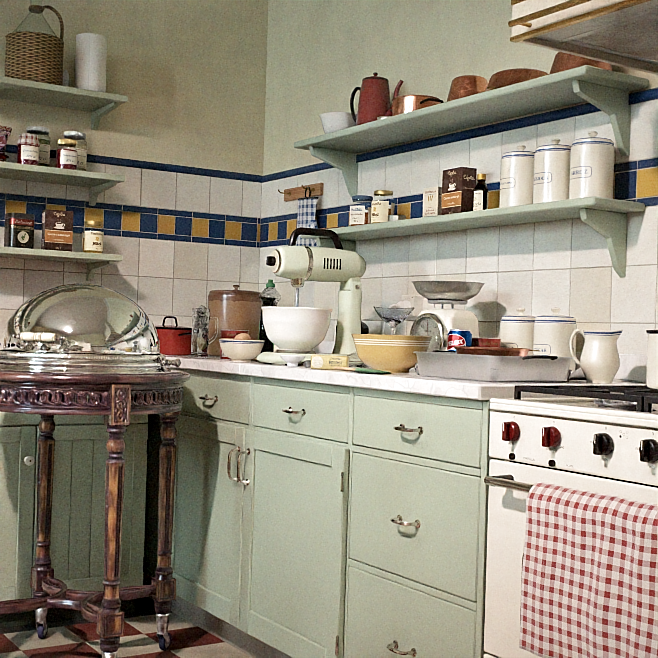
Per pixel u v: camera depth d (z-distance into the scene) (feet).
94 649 10.683
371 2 12.468
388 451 8.398
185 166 13.920
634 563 5.946
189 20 13.943
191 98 13.977
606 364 8.233
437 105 10.097
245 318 12.752
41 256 12.176
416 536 8.029
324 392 9.186
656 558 5.839
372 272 12.257
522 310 9.557
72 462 11.479
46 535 10.838
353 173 12.521
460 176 10.343
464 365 8.073
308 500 9.278
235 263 14.344
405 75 11.859
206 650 10.748
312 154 12.248
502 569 7.210
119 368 9.445
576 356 9.388
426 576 7.913
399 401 8.263
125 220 13.477
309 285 13.427
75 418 11.466
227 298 12.723
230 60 14.282
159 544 10.572
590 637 6.198
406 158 11.760
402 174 11.815
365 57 12.542
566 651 6.378
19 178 12.590
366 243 12.375
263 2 14.544
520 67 10.277
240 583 10.269
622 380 8.947
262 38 14.544
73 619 11.728
